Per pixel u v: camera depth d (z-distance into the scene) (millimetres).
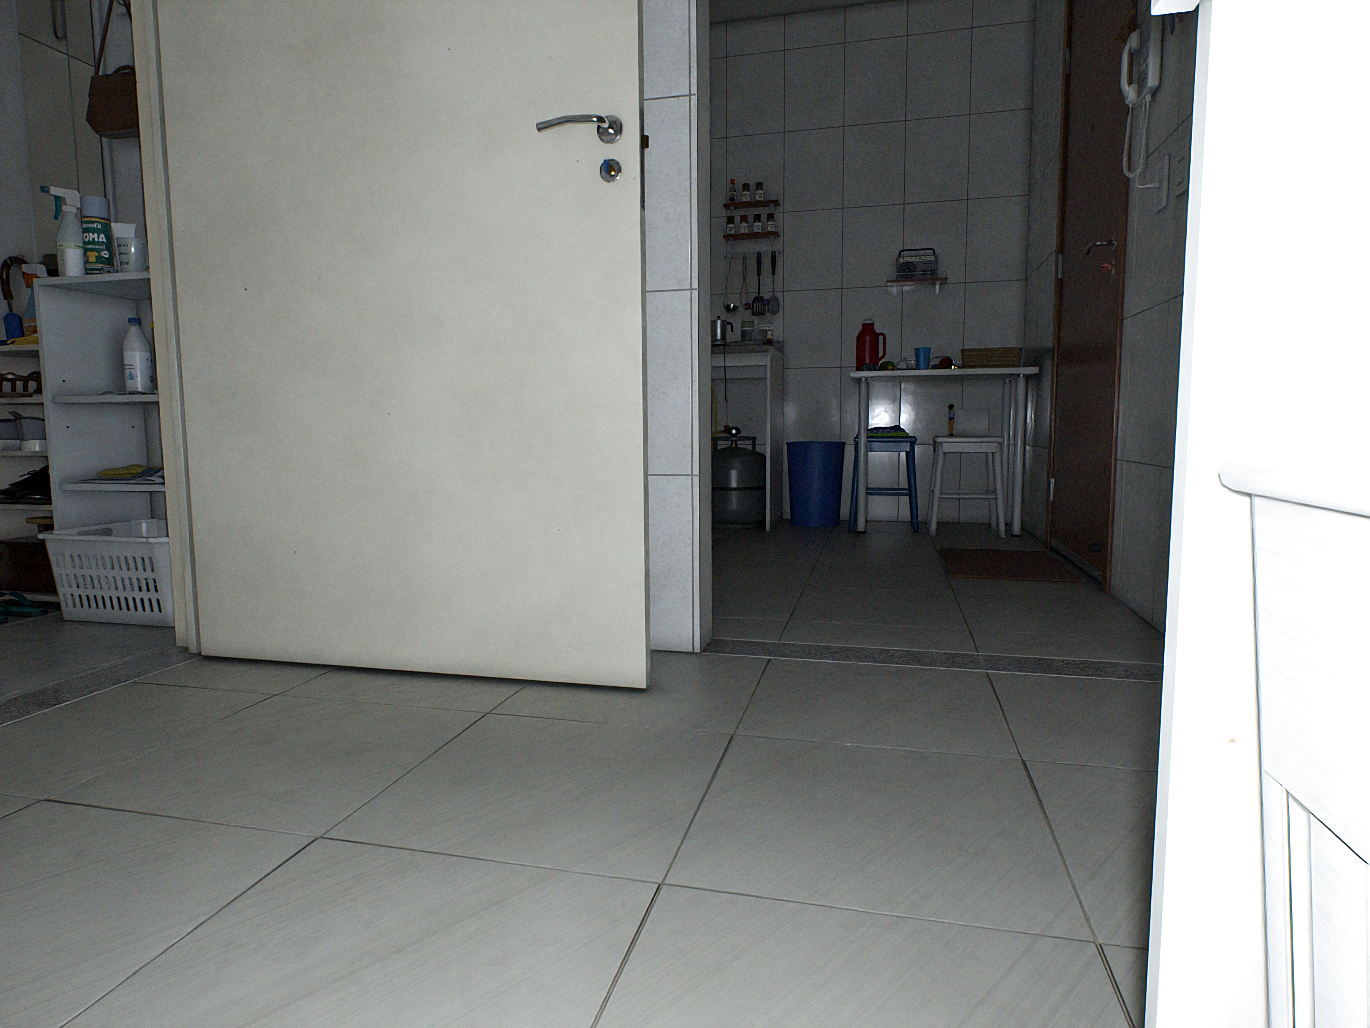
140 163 2406
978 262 3996
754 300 4243
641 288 1482
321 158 1611
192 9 1649
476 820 1057
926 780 1165
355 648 1704
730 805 1093
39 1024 701
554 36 1472
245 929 831
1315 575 291
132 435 2446
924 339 4093
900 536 3659
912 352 4113
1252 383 358
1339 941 286
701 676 1652
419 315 1592
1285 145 346
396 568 1661
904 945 798
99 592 2128
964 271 4016
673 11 1692
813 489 3981
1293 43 342
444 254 1567
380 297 1609
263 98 1629
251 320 1687
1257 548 336
